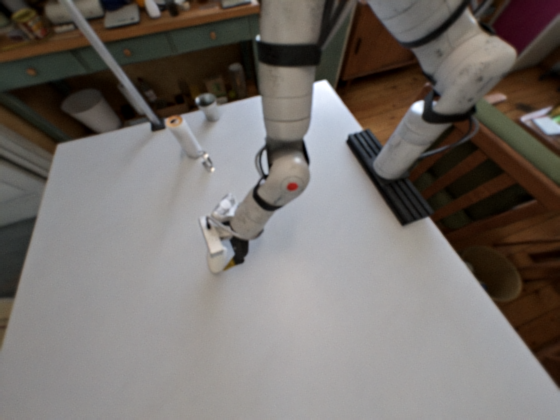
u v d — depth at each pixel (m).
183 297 0.485
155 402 0.397
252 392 0.399
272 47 0.180
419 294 0.471
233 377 0.411
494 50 0.281
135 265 0.525
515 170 0.648
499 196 0.765
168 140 0.736
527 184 0.631
